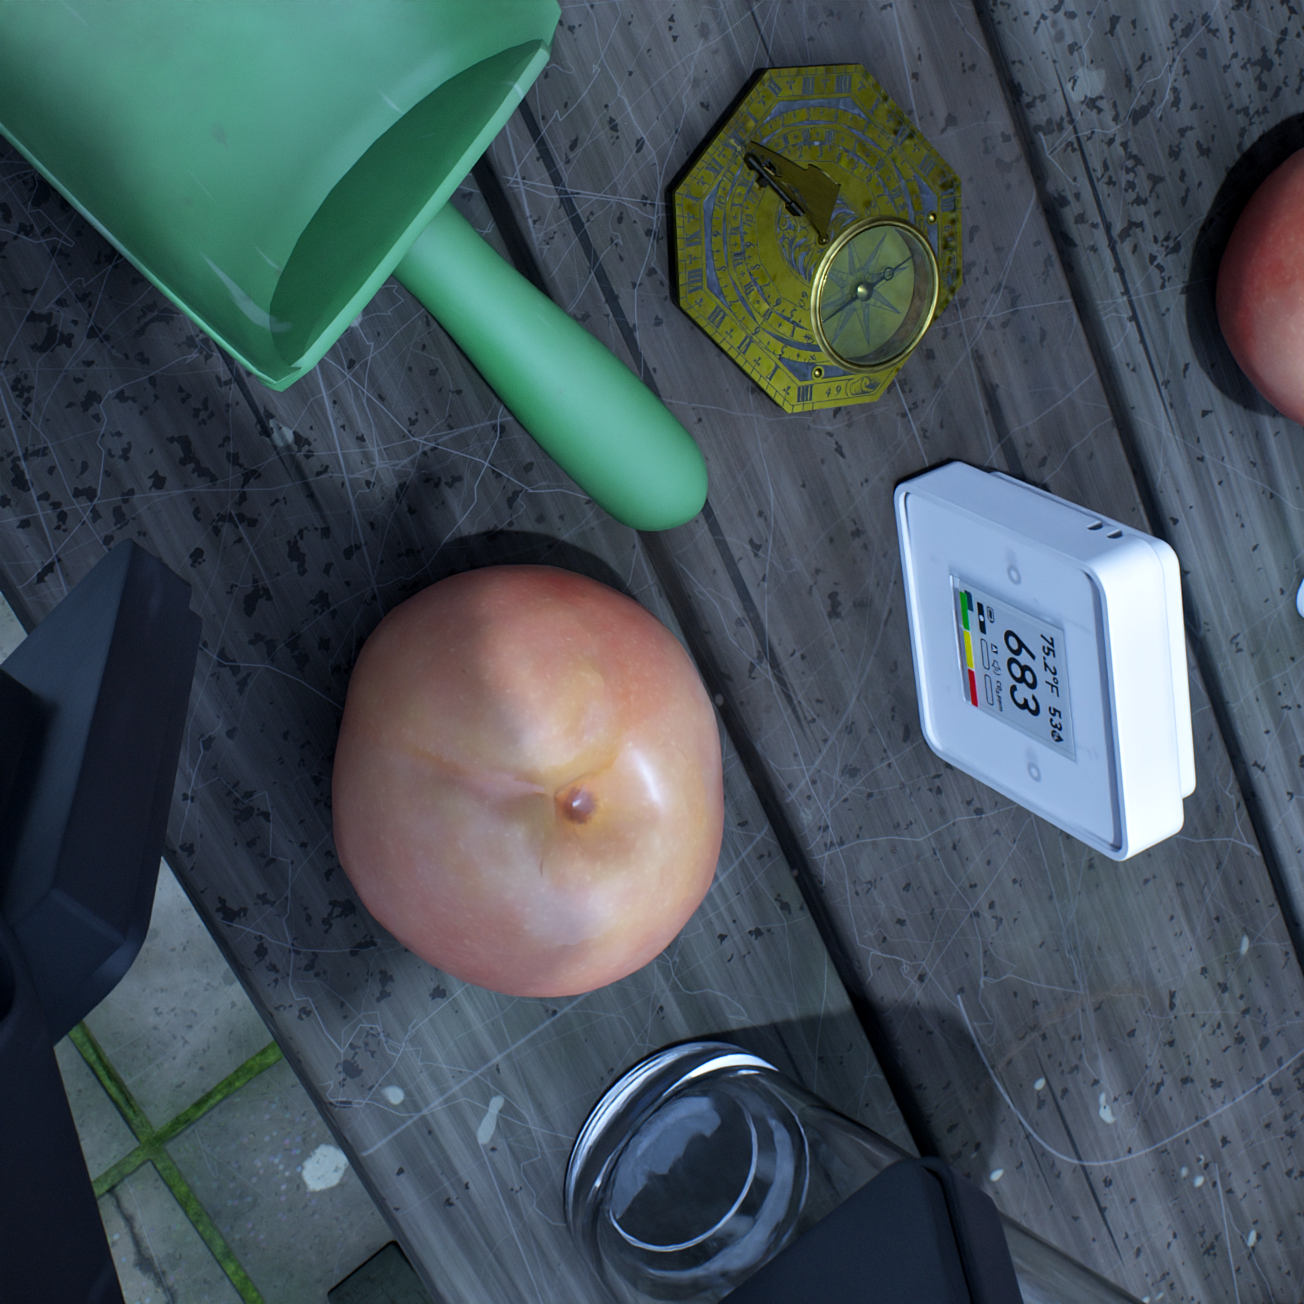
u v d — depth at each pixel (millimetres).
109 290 448
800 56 510
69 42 418
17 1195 112
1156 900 624
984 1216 180
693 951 553
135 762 141
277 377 416
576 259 495
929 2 523
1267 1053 659
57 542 454
